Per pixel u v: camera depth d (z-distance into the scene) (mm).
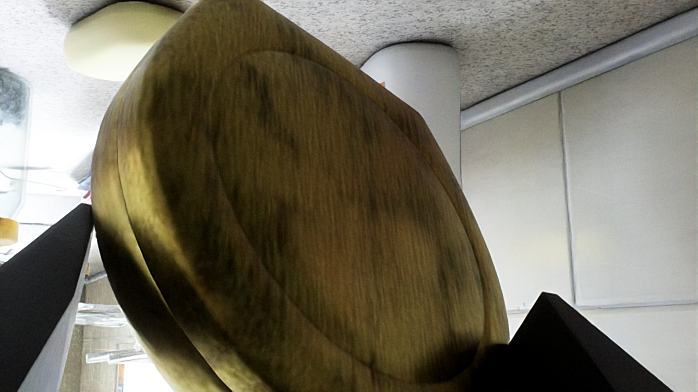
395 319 79
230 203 72
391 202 90
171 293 68
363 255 81
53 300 63
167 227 69
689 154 487
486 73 599
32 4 485
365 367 72
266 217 74
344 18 502
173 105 75
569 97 583
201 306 67
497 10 489
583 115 569
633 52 521
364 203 86
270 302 69
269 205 75
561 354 80
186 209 69
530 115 620
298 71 92
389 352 75
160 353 70
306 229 77
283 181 79
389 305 79
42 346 58
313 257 76
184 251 68
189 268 67
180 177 71
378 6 484
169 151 72
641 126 521
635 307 514
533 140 615
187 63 80
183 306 68
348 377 70
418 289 84
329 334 72
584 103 569
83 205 79
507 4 481
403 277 83
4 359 56
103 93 651
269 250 72
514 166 632
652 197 509
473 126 686
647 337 503
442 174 102
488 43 541
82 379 2260
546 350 83
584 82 571
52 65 588
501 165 647
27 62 583
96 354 1402
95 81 622
